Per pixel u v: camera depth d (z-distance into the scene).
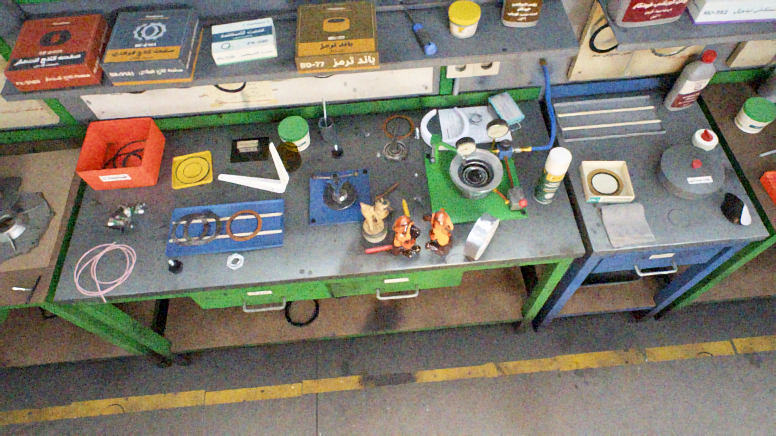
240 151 1.667
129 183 1.594
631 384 2.098
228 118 1.717
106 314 1.584
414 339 2.221
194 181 1.621
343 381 2.134
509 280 2.121
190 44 1.250
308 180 1.615
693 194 1.506
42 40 1.236
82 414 2.091
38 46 1.225
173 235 1.506
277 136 1.715
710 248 1.556
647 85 1.760
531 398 2.079
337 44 1.230
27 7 1.307
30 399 2.129
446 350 2.192
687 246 1.485
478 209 1.528
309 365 2.173
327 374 2.151
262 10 1.377
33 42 1.233
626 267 1.634
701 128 1.685
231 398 2.109
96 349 2.012
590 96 1.774
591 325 2.233
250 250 1.488
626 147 1.651
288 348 2.215
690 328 2.215
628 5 1.252
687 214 1.513
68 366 2.198
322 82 1.585
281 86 1.584
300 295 1.593
